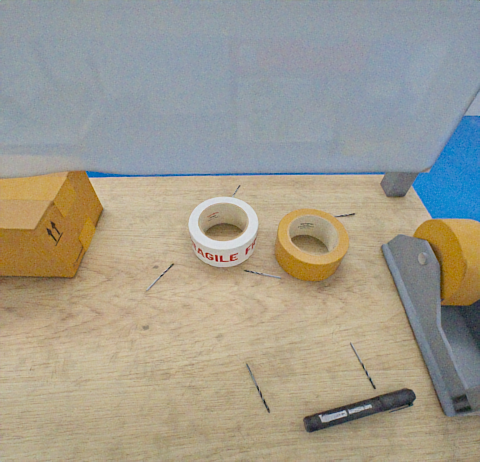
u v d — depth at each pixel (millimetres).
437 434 324
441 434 324
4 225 356
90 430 321
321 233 491
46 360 367
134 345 382
